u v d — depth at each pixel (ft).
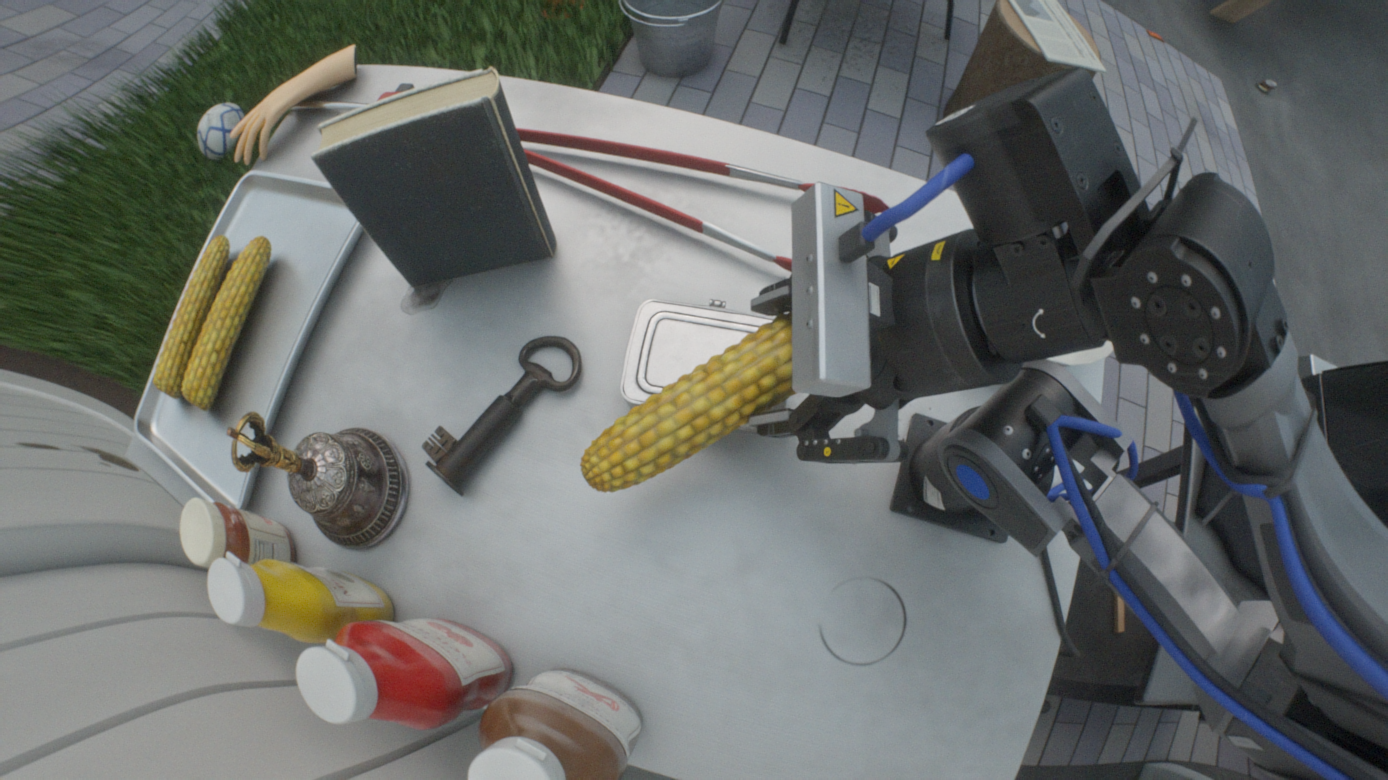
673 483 1.528
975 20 6.073
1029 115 0.614
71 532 1.451
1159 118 5.901
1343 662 0.531
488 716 0.922
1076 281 0.664
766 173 1.738
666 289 1.687
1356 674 0.529
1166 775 3.298
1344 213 5.862
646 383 1.496
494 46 5.542
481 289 1.668
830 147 5.298
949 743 1.344
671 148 1.836
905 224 1.785
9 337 4.415
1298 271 5.426
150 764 0.899
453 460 1.429
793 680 1.392
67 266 4.638
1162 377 0.615
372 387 1.568
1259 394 0.503
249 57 5.595
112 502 1.705
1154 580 0.904
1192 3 7.343
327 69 1.777
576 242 1.723
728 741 1.340
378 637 0.955
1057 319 0.767
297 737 1.282
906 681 1.396
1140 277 0.570
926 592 1.465
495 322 1.639
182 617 1.483
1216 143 5.967
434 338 1.619
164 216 4.720
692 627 1.423
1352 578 0.491
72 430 2.962
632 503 1.508
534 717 0.915
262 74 5.403
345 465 1.281
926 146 5.367
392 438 1.528
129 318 4.390
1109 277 0.615
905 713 1.370
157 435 1.460
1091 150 0.632
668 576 1.458
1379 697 0.528
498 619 1.405
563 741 0.870
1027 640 1.429
